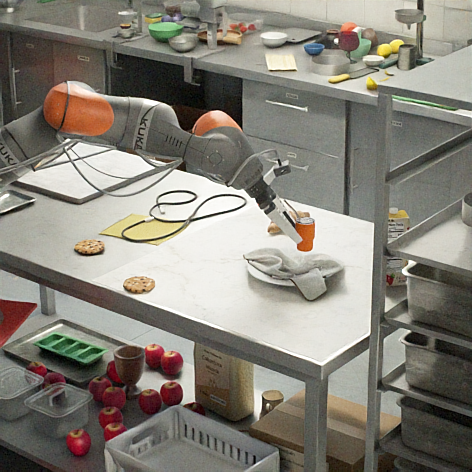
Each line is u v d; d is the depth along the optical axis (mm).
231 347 3230
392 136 5056
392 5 5647
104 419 3994
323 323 3195
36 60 6232
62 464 3853
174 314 3262
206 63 5488
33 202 3967
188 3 5633
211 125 3310
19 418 4104
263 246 3642
